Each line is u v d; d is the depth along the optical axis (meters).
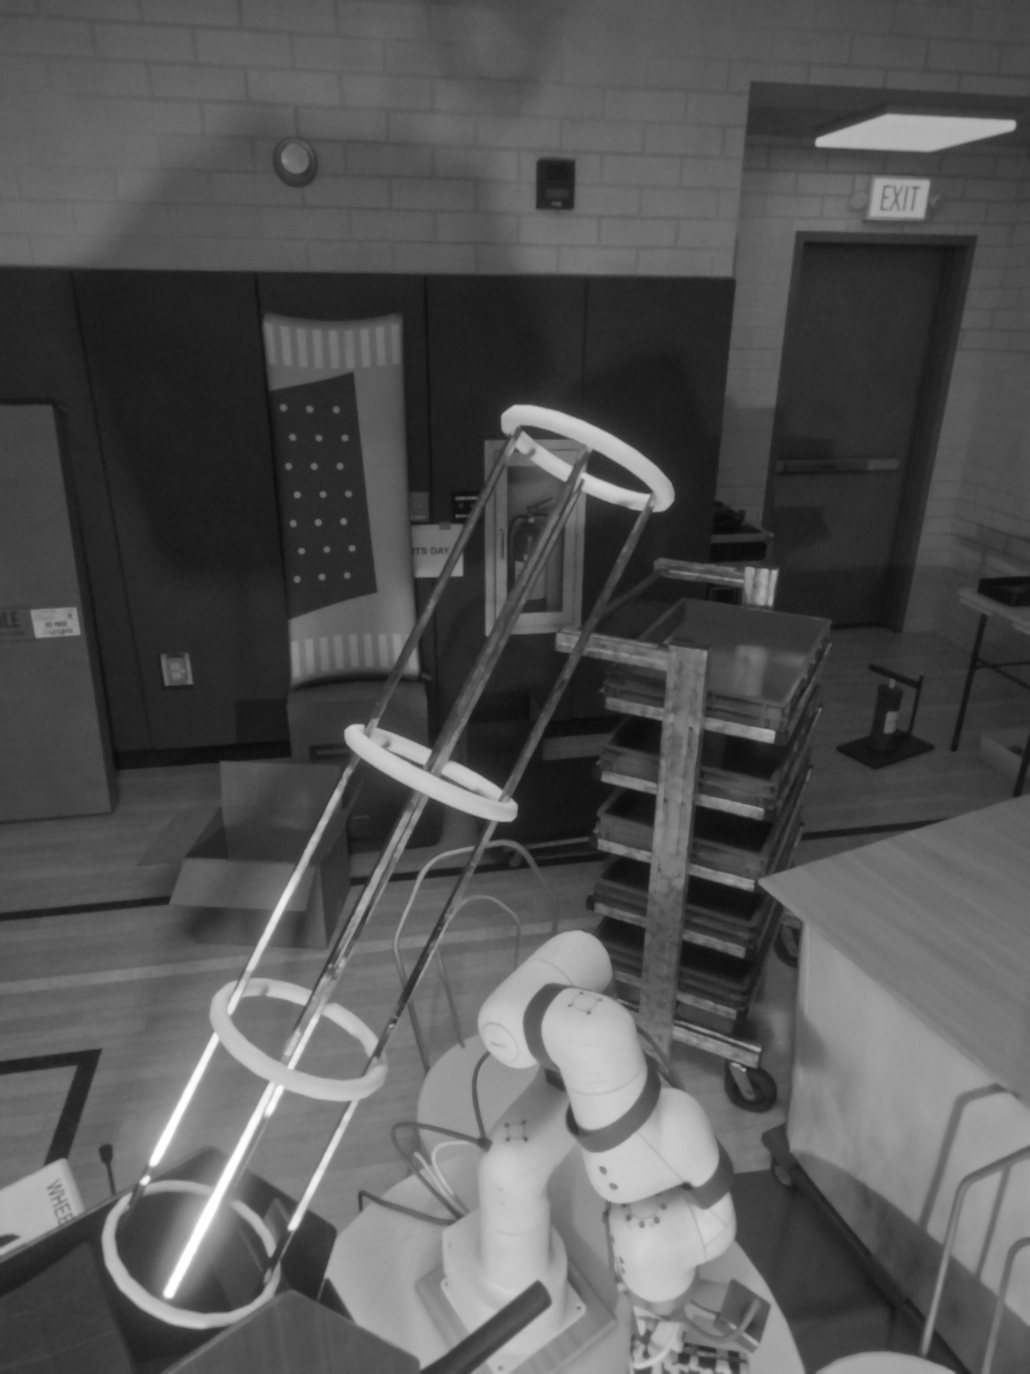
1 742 3.277
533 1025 0.834
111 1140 2.107
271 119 2.976
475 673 0.465
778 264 4.456
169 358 3.145
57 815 3.382
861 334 4.824
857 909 1.661
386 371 3.176
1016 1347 1.418
